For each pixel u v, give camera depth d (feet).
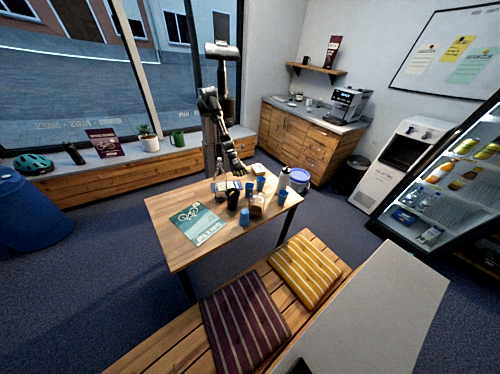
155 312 4.231
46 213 4.885
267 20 7.041
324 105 8.331
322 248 4.249
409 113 6.137
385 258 2.778
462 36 4.964
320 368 1.793
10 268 4.806
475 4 4.782
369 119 7.052
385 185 6.372
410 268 2.698
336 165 7.796
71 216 6.053
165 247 2.923
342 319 2.109
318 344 1.919
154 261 5.110
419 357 4.143
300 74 8.868
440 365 4.109
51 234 5.126
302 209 7.235
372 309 2.224
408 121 5.326
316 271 3.633
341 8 6.754
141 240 5.571
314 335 1.970
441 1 5.103
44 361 3.654
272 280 3.577
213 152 5.453
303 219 6.824
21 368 3.604
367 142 7.434
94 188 6.100
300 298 3.297
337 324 2.067
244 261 5.329
